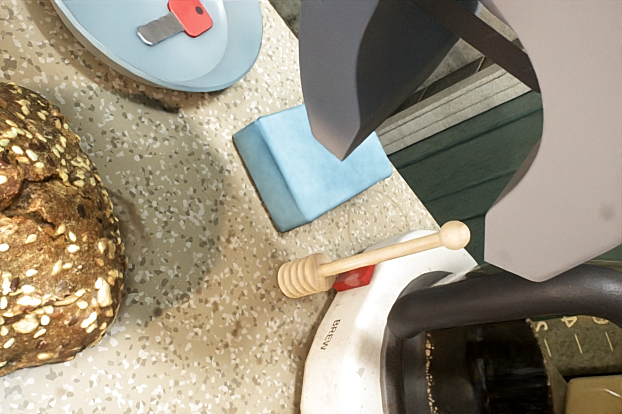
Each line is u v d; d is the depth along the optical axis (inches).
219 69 11.53
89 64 9.95
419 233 12.81
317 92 5.66
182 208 10.41
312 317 11.86
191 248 10.30
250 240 11.31
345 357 10.22
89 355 8.51
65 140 7.83
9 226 6.67
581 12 3.37
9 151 7.01
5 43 9.01
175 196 10.38
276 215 11.61
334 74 5.19
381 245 12.70
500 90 53.87
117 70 10.01
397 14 4.98
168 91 10.97
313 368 10.71
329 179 11.84
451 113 57.83
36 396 7.85
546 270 5.42
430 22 5.84
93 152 9.51
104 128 9.79
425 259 12.58
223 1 12.37
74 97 9.56
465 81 57.04
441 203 46.08
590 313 7.02
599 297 6.88
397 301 8.95
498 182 42.58
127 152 9.96
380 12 4.52
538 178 4.42
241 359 10.35
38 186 7.18
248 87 12.53
